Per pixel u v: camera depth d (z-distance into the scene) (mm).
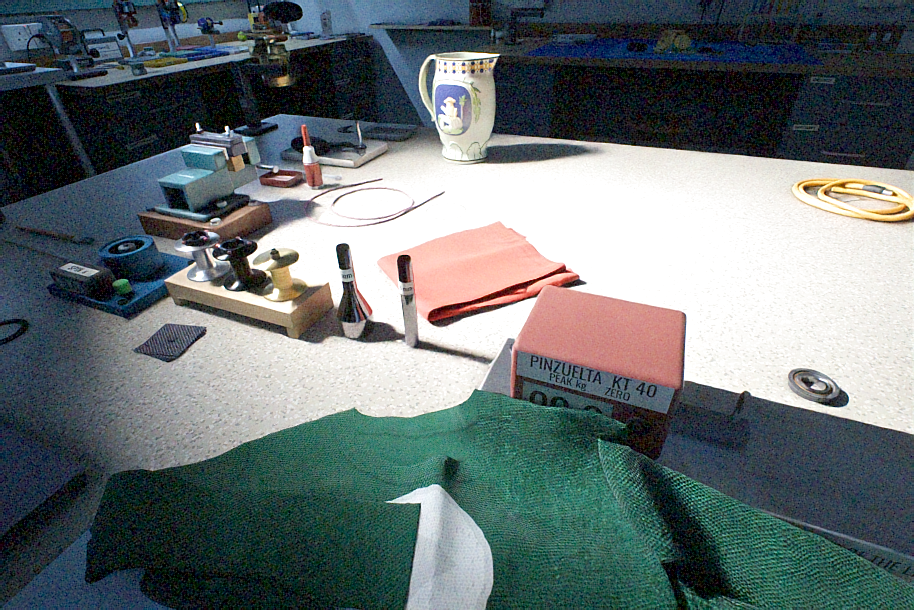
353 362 414
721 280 511
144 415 368
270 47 975
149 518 255
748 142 2476
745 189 723
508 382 358
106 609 235
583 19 2488
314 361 416
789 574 255
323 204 710
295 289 452
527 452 312
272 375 402
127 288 485
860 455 298
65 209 715
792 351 414
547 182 766
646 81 2506
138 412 371
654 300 483
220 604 225
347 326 431
